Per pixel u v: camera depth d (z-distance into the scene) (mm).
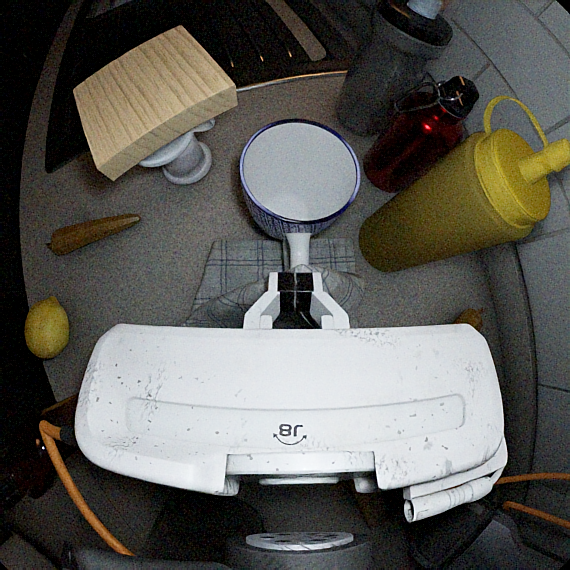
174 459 76
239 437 93
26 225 267
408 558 282
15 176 1098
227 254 284
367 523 269
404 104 195
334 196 237
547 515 95
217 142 297
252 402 101
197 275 286
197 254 287
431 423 94
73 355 265
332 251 298
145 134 126
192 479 71
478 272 318
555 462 194
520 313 266
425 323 305
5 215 1080
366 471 80
